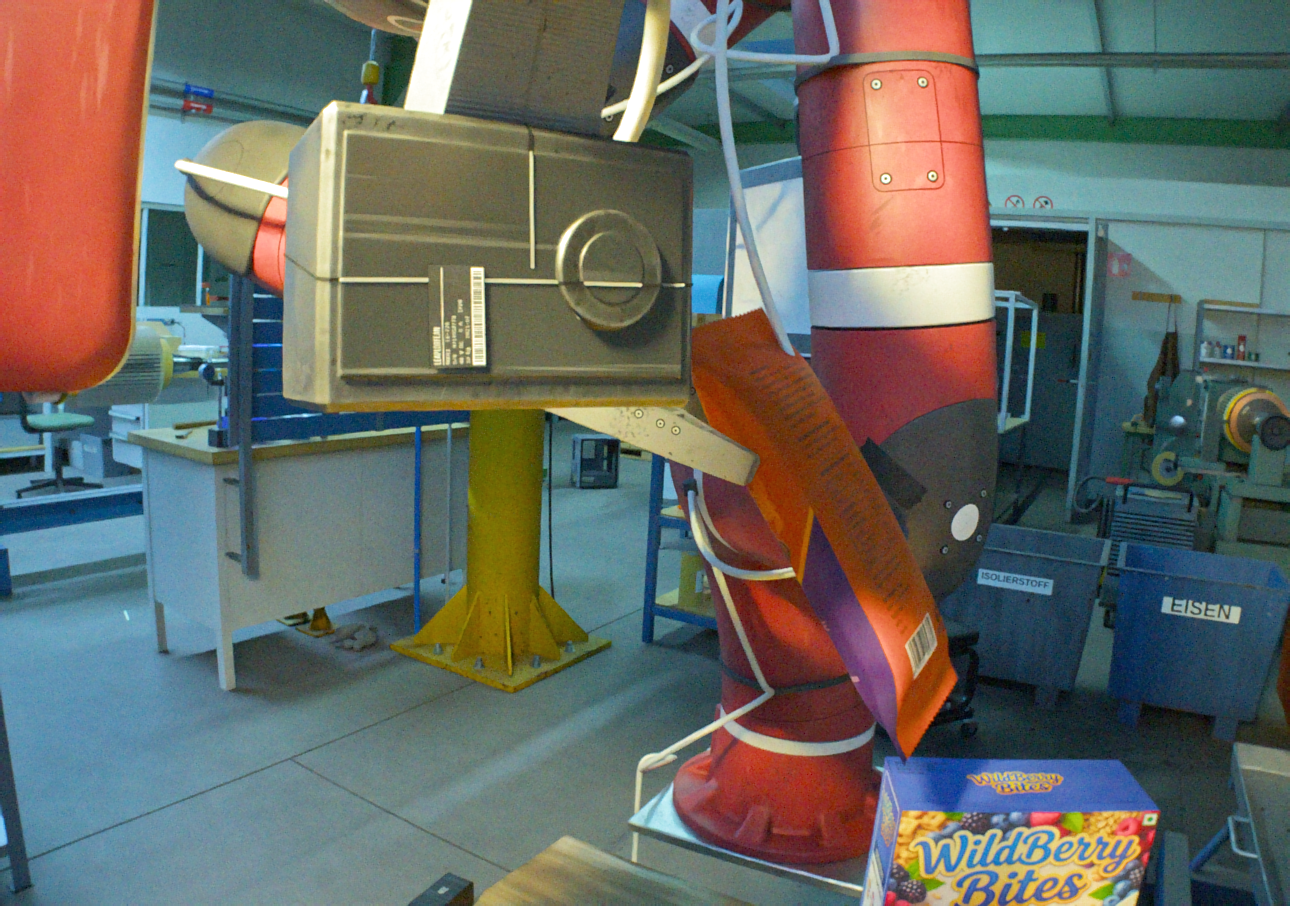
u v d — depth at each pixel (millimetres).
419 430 3221
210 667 2819
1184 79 7735
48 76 127
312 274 124
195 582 2690
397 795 2154
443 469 3464
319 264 122
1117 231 6439
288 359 143
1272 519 3449
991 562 2891
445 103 131
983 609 2926
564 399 144
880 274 444
